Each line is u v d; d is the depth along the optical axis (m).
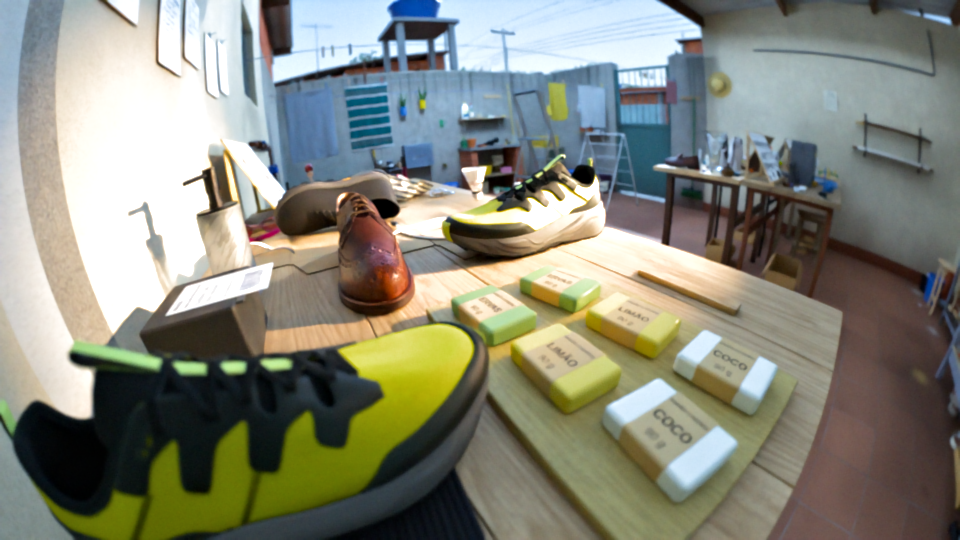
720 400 0.168
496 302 0.301
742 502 0.104
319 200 0.659
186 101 0.529
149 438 0.067
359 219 0.417
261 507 0.092
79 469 0.057
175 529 0.063
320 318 0.355
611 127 4.595
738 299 0.295
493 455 0.179
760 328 0.240
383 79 4.313
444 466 0.153
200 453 0.080
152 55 0.328
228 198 0.876
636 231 3.063
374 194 0.702
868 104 1.228
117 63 0.223
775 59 2.054
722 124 2.994
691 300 0.312
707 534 0.096
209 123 0.720
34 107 0.084
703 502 0.108
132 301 0.269
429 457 0.145
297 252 0.590
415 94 4.610
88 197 0.195
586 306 0.311
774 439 0.131
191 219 0.537
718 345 0.196
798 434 0.124
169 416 0.076
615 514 0.118
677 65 3.237
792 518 0.432
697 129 3.333
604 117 4.486
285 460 0.104
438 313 0.327
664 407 0.159
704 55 2.842
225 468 0.087
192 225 0.539
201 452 0.081
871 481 0.310
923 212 0.873
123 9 0.189
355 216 0.418
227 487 0.086
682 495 0.109
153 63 0.338
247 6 1.317
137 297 0.284
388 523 0.133
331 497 0.112
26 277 0.091
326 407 0.132
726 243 1.596
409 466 0.134
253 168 0.862
